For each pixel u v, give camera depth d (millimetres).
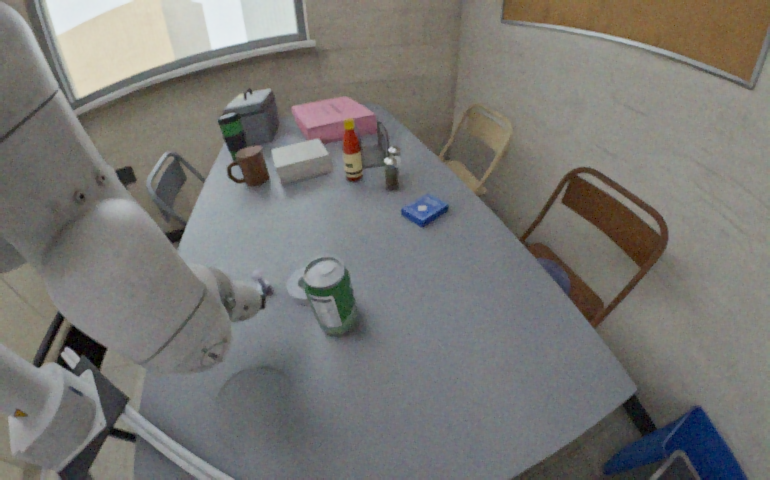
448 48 1449
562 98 925
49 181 78
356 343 403
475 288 475
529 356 377
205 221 633
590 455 764
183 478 240
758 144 338
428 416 323
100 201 110
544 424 302
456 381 357
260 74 1242
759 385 365
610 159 806
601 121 794
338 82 1415
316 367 373
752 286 406
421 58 1453
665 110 561
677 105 521
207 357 185
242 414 315
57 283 83
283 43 1194
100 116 996
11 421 149
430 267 514
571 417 303
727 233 467
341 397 342
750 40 263
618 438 787
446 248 550
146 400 307
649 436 637
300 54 1245
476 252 540
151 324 127
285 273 506
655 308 730
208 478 234
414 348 396
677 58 460
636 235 646
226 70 1161
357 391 349
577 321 414
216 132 1353
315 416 322
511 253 537
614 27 599
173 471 243
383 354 390
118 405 271
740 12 253
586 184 767
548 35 864
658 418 707
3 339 544
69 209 92
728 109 387
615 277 890
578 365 357
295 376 362
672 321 667
